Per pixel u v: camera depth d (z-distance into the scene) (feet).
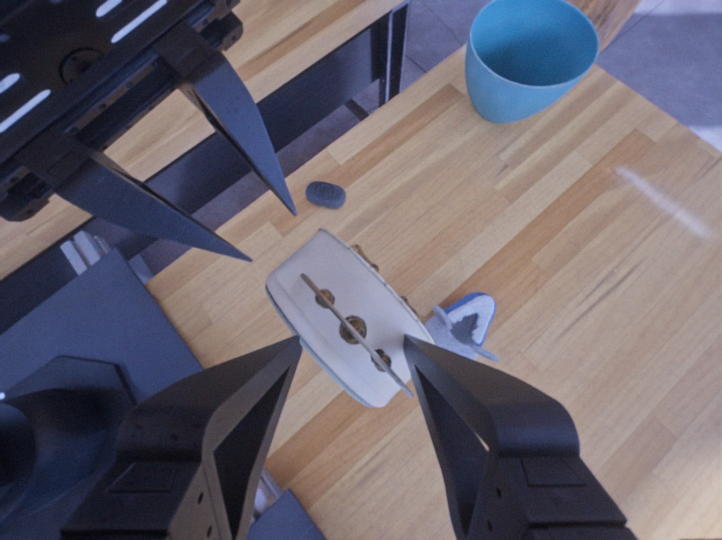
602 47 3.018
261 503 1.138
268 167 0.479
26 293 2.180
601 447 1.245
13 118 1.866
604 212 1.517
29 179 0.427
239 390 0.253
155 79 0.466
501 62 1.672
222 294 1.504
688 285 1.401
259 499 1.142
